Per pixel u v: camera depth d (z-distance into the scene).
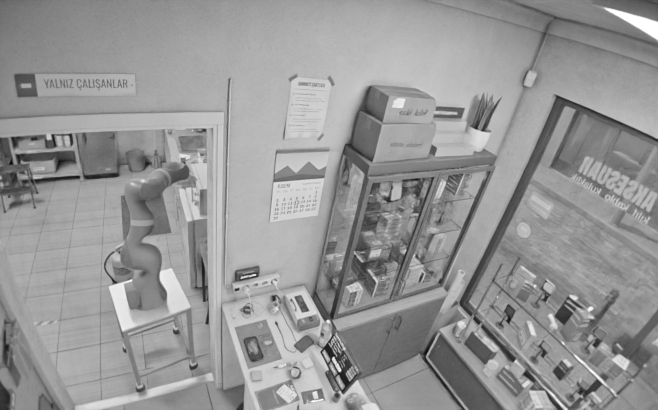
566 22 1.980
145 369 2.599
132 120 1.368
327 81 1.682
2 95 1.108
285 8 1.421
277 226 2.018
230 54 1.421
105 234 3.788
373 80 1.797
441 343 2.882
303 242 2.181
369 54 1.708
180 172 2.389
